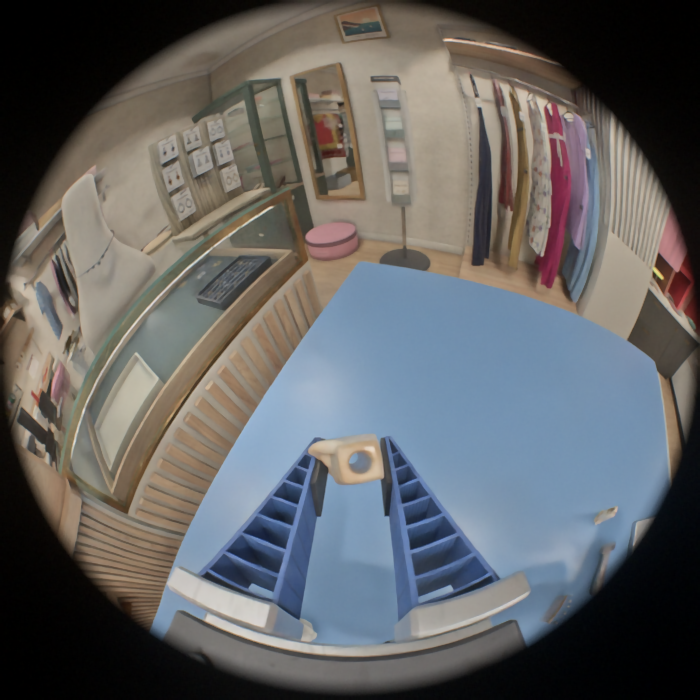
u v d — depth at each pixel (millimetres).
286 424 411
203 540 264
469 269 1566
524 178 843
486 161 881
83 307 218
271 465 364
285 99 1248
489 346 452
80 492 119
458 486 302
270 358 696
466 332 484
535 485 262
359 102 1166
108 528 151
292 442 388
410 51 498
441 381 423
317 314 861
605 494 155
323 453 79
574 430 293
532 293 1344
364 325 535
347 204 2035
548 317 473
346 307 579
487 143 796
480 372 420
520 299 524
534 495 251
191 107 1045
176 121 1044
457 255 1904
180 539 419
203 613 114
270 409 434
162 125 914
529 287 1385
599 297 916
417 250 1969
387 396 421
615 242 569
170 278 367
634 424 199
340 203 2054
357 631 140
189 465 473
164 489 400
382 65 747
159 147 250
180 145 315
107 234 230
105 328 272
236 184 524
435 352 464
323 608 186
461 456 331
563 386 357
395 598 192
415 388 423
